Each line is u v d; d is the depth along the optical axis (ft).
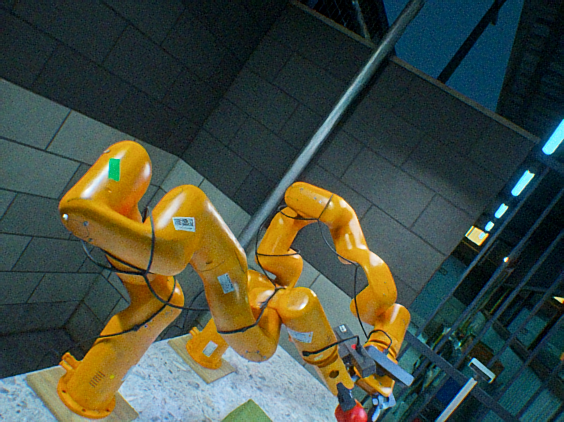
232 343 2.536
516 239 34.382
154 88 6.754
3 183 5.750
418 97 6.929
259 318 2.507
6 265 6.618
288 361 6.080
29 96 5.310
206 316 7.664
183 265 2.143
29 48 4.965
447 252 6.506
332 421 5.330
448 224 6.550
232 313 2.429
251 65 7.992
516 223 29.183
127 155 2.277
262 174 7.650
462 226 6.482
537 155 6.400
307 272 7.169
